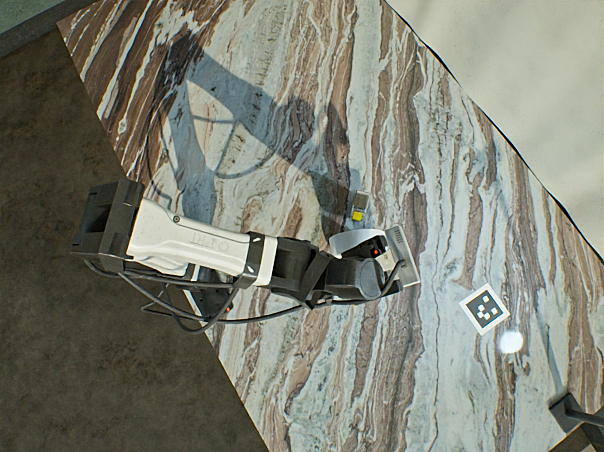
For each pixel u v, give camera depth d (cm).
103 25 105.5
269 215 88.5
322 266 52.7
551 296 82.2
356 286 49.7
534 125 83.3
